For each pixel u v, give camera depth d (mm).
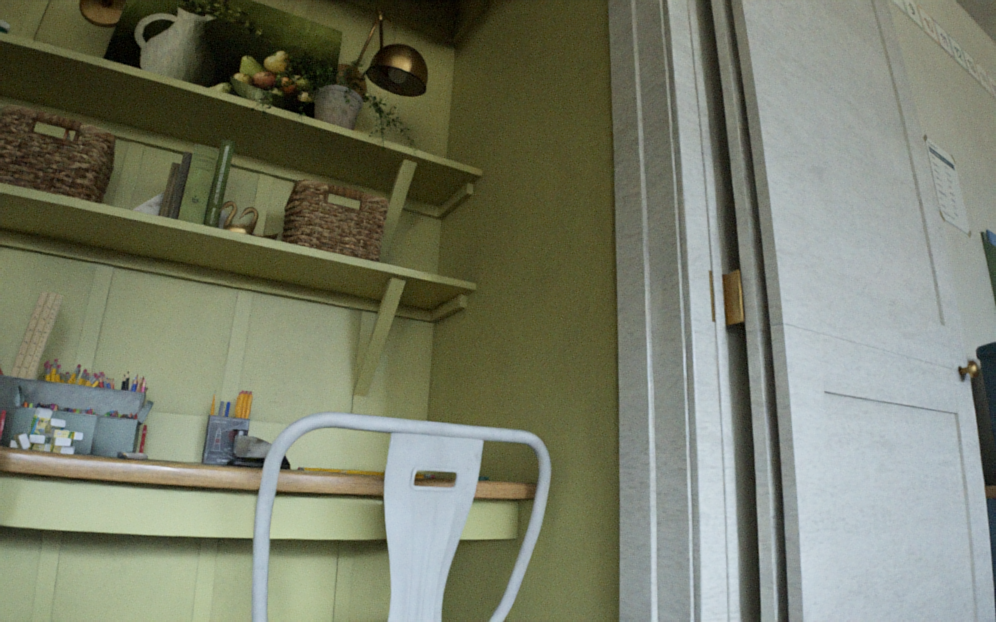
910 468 907
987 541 996
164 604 1207
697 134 945
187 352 1354
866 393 867
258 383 1419
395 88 1567
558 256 1191
